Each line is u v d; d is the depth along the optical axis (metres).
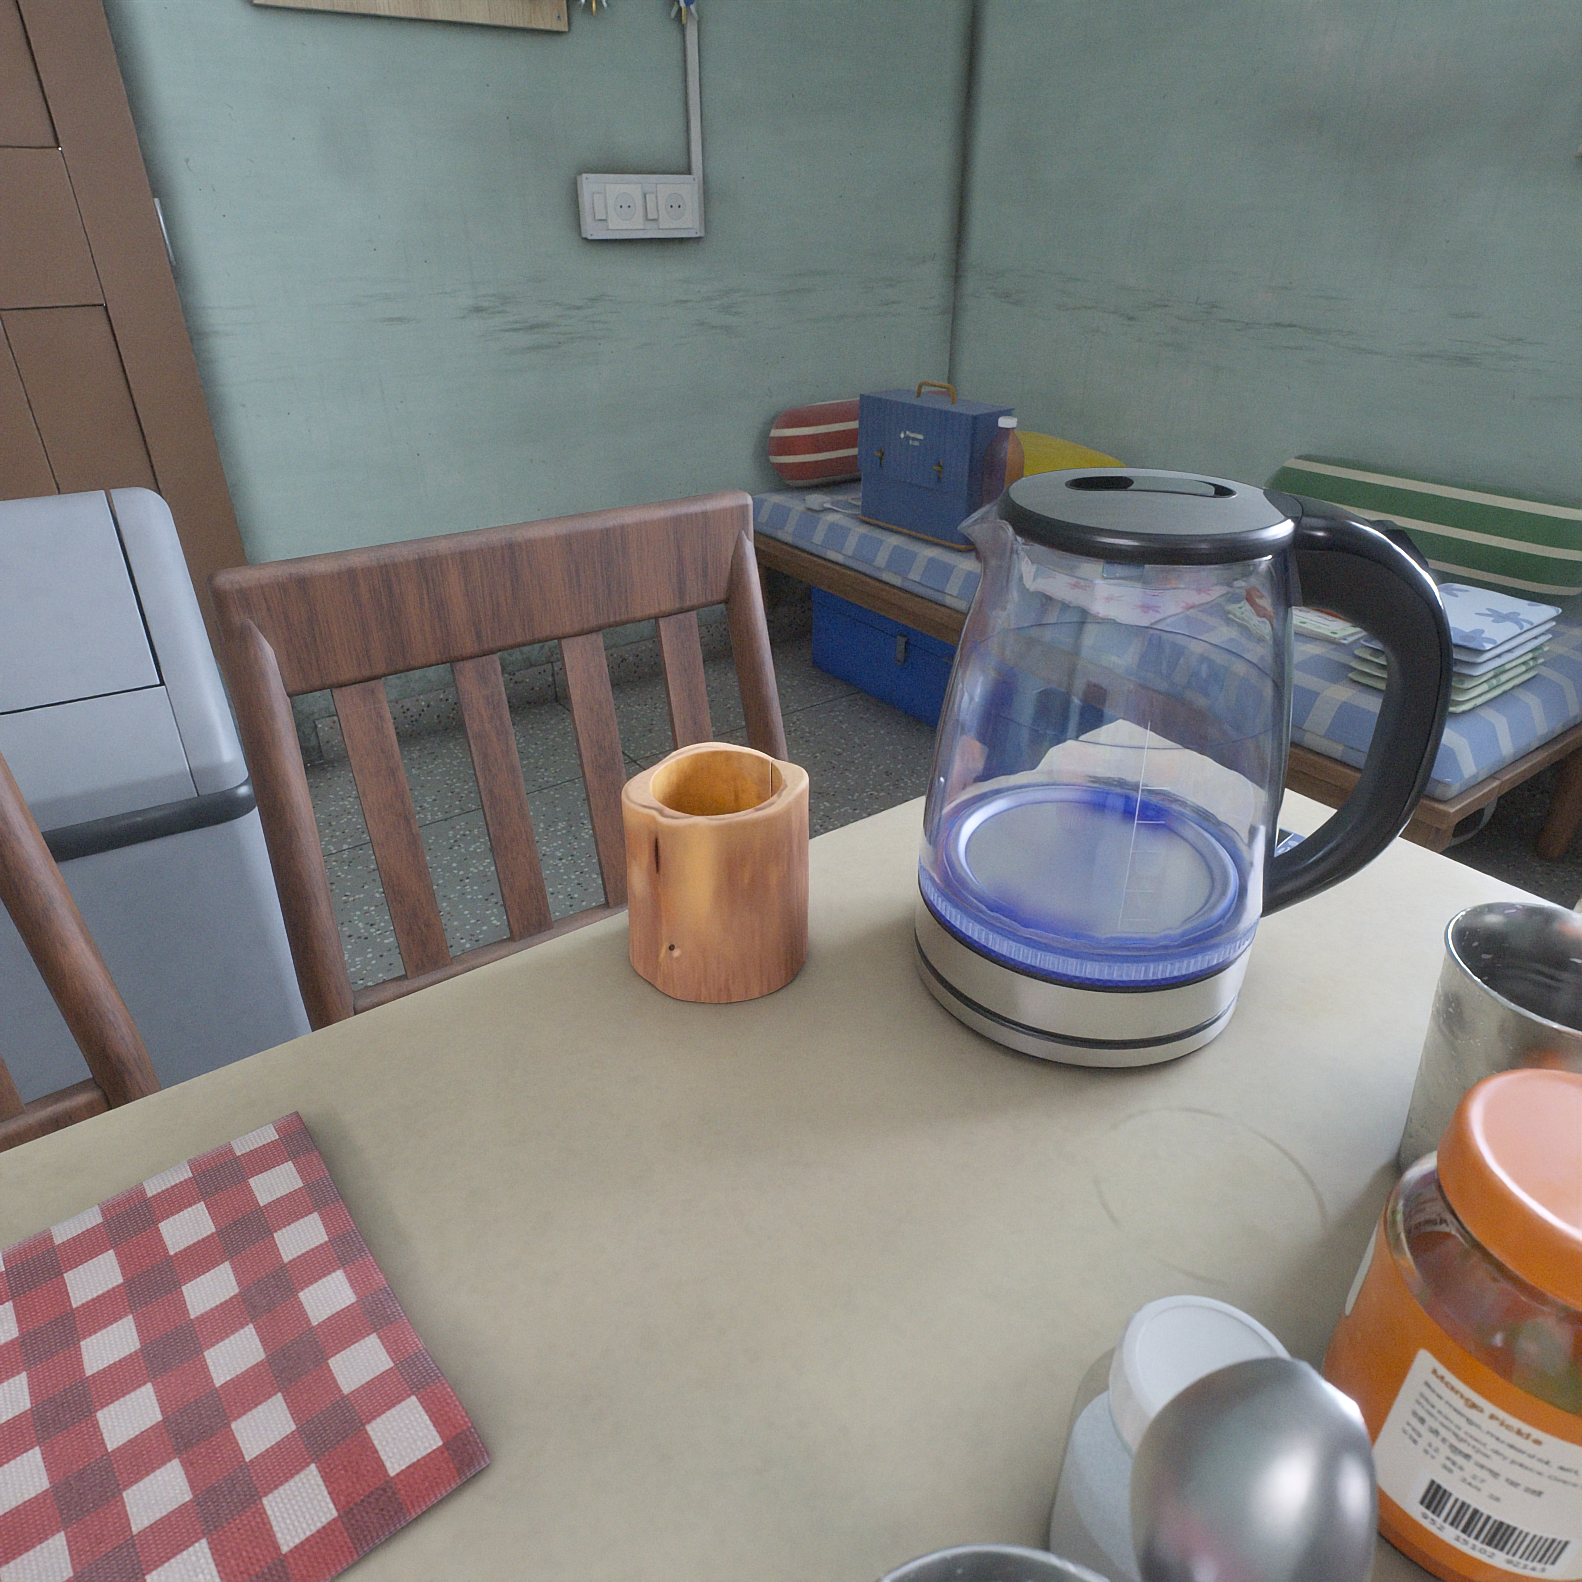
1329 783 1.588
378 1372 0.326
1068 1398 0.329
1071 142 2.416
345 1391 0.321
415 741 2.406
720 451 2.600
